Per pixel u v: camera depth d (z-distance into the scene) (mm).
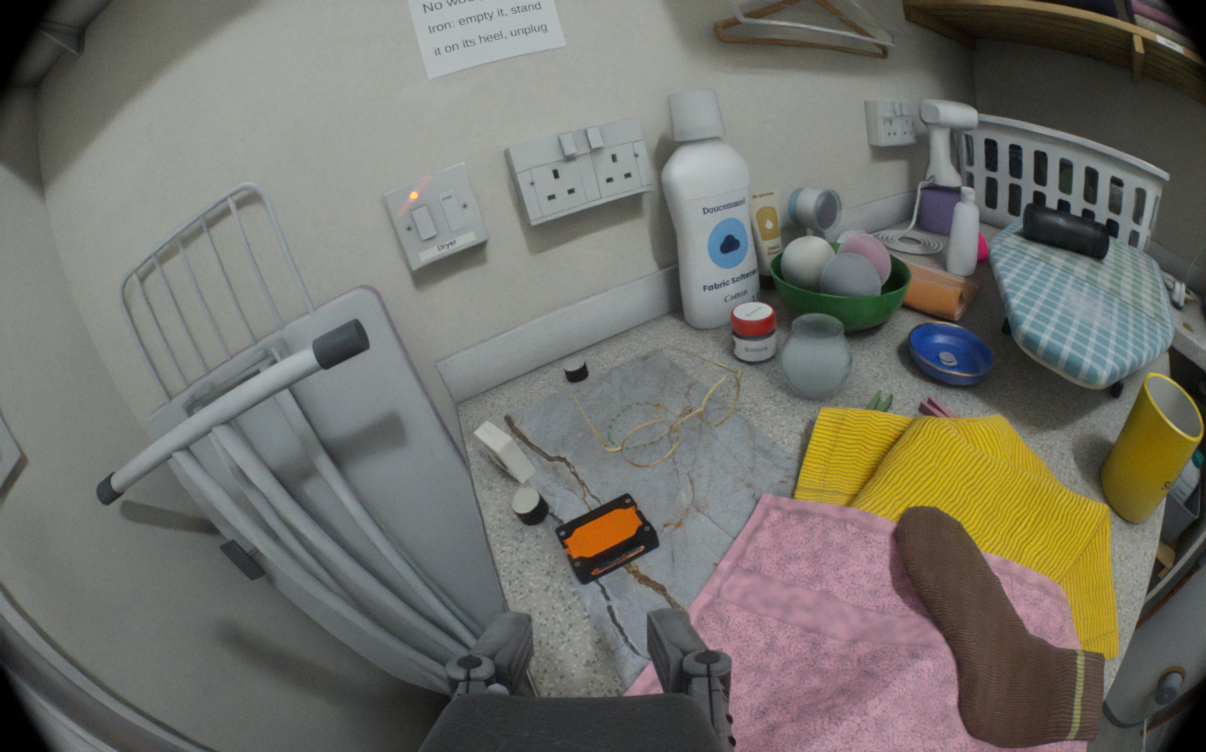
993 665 112
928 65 545
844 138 546
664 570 251
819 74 473
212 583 324
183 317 290
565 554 277
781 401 357
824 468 276
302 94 263
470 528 520
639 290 511
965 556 165
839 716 120
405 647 455
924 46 518
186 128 209
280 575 424
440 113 337
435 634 458
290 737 283
